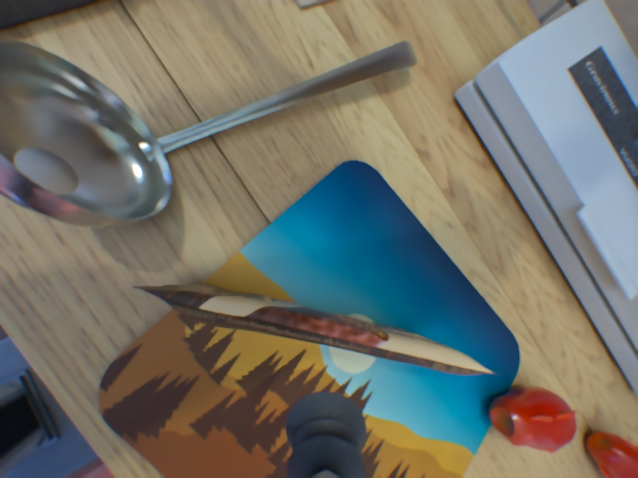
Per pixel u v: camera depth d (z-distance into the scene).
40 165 0.123
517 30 0.308
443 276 0.213
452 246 0.226
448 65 0.260
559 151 0.209
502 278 0.238
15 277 0.133
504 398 0.191
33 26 0.153
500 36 0.295
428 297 0.205
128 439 0.134
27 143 0.121
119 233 0.151
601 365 0.263
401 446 0.179
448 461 0.189
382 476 0.172
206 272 0.162
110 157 0.152
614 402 0.261
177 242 0.160
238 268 0.164
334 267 0.184
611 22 0.224
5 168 0.084
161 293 0.097
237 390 0.153
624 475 0.213
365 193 0.202
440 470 0.186
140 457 0.138
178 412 0.143
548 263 0.261
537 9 0.325
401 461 0.178
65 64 0.121
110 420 0.133
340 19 0.226
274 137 0.190
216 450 0.145
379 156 0.217
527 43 0.199
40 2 0.148
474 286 0.227
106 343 0.141
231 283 0.162
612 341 0.256
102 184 0.145
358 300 0.186
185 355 0.148
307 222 0.183
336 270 0.184
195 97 0.177
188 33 0.182
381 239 0.200
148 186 0.157
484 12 0.293
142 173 0.159
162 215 0.159
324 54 0.215
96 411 0.135
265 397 0.158
